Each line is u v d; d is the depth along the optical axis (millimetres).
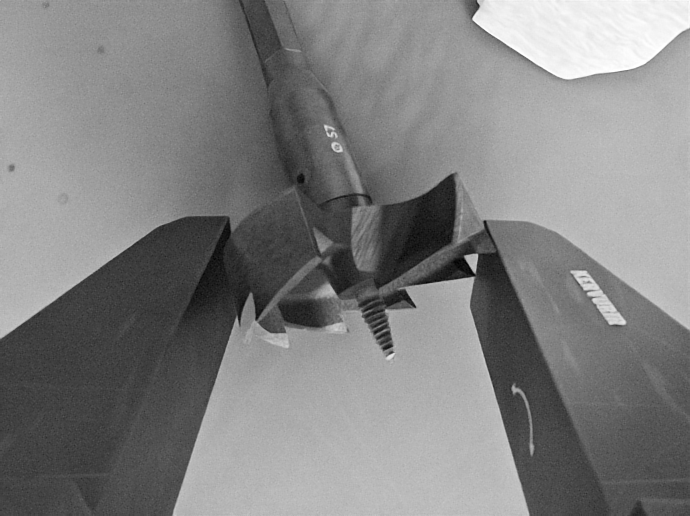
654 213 142
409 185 143
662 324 82
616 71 146
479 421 137
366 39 146
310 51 146
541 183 143
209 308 100
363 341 139
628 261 141
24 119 144
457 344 139
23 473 60
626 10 128
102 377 73
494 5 138
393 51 146
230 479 136
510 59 146
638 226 142
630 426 65
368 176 143
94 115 144
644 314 84
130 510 65
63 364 75
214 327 104
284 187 143
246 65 146
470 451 137
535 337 79
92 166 143
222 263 109
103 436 64
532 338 81
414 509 136
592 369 74
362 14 147
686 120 145
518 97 145
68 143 144
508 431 92
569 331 81
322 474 136
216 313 105
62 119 144
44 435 64
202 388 96
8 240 141
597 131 144
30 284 140
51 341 79
